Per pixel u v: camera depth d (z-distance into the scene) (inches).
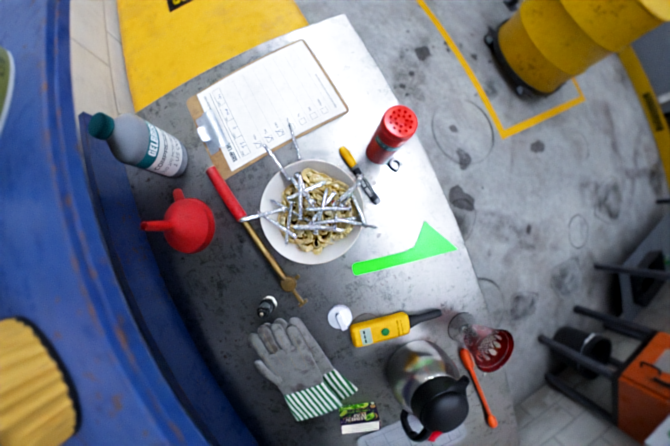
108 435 4.86
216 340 21.30
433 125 57.47
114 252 16.75
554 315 56.42
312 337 21.24
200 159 21.65
